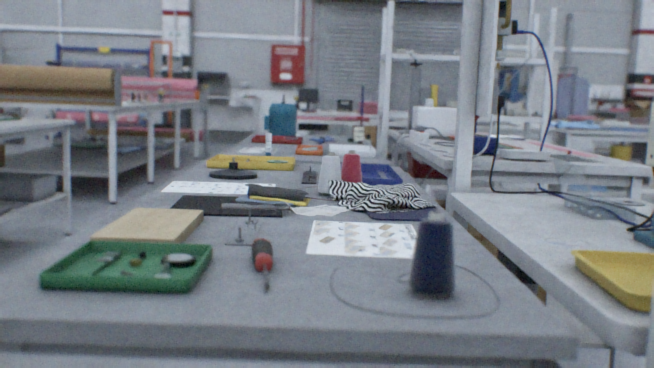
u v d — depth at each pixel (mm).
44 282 876
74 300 840
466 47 2036
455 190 2097
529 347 781
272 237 1243
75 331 771
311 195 1765
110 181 5848
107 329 771
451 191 2143
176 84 9923
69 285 877
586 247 1352
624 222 1639
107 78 5704
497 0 1876
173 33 12435
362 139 3605
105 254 1027
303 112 8103
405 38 12731
